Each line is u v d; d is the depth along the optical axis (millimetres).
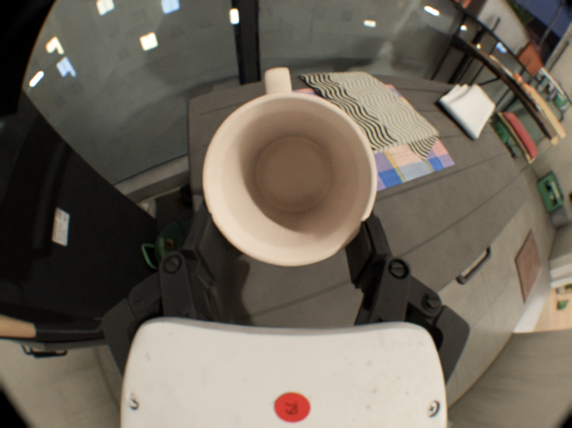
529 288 722
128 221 494
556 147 833
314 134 126
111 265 356
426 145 309
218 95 324
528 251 842
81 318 192
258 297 204
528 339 433
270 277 213
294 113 89
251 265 217
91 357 426
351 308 205
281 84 89
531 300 686
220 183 92
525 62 349
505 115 693
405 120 327
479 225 258
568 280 486
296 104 80
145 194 786
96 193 353
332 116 80
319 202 165
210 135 283
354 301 208
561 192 880
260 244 96
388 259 74
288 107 82
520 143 637
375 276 74
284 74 89
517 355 417
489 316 679
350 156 95
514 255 834
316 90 334
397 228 245
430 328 61
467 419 308
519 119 1002
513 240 879
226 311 195
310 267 220
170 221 792
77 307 194
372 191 84
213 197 88
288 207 174
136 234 524
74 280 213
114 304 313
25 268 95
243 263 217
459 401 463
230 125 80
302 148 165
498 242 863
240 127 84
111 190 427
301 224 133
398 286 65
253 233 101
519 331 603
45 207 169
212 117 299
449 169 297
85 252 272
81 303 210
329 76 361
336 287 213
